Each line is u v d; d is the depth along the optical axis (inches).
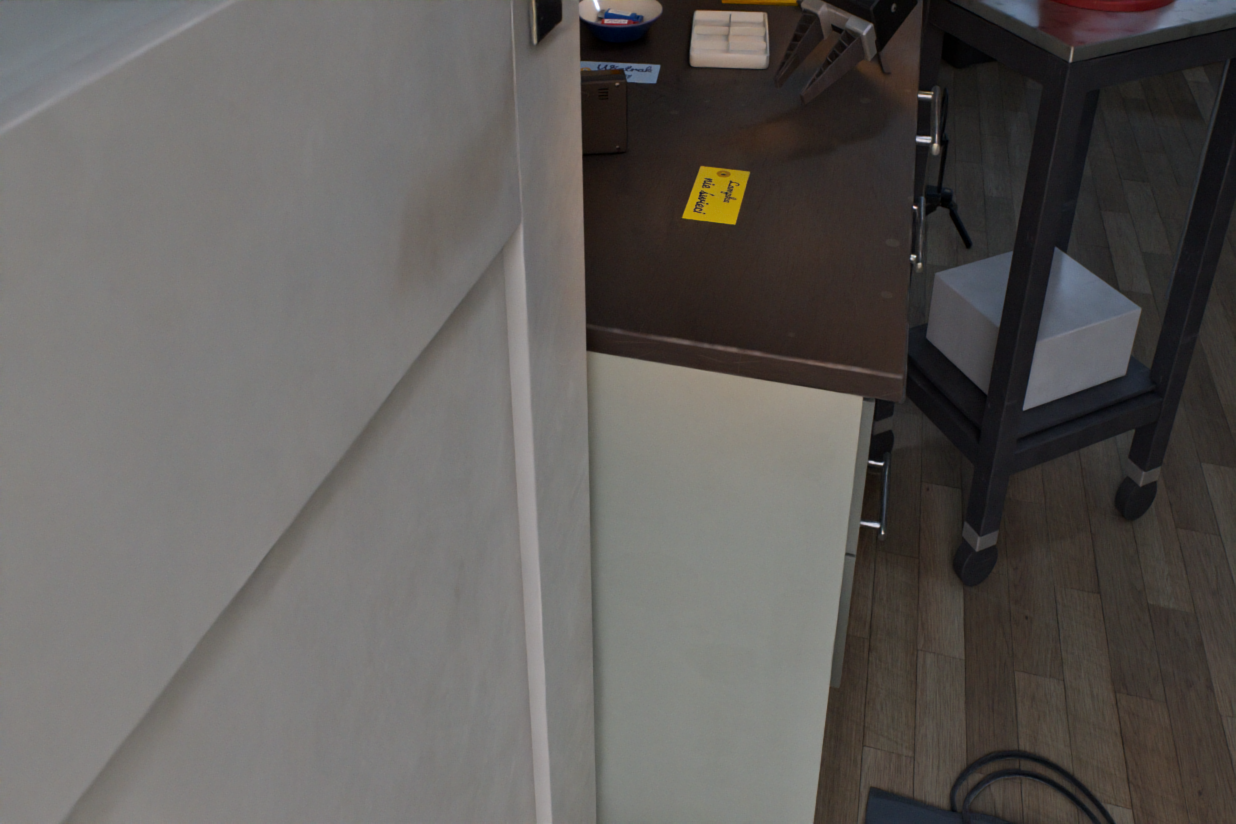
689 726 38.19
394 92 18.32
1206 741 57.25
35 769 12.52
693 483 33.37
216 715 16.74
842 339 31.03
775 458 32.14
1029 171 54.34
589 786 38.25
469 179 21.67
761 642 35.53
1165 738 57.41
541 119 24.96
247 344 15.31
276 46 15.01
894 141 41.37
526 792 32.91
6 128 10.93
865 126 42.47
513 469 27.92
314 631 19.27
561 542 31.01
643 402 32.52
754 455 32.29
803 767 37.58
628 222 36.53
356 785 21.73
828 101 44.42
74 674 12.91
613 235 35.84
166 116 13.11
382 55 17.77
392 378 19.68
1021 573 66.73
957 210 103.38
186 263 13.83
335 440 18.03
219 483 15.13
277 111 15.24
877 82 45.96
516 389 26.92
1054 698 59.46
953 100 123.99
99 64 12.22
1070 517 70.56
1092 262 95.68
